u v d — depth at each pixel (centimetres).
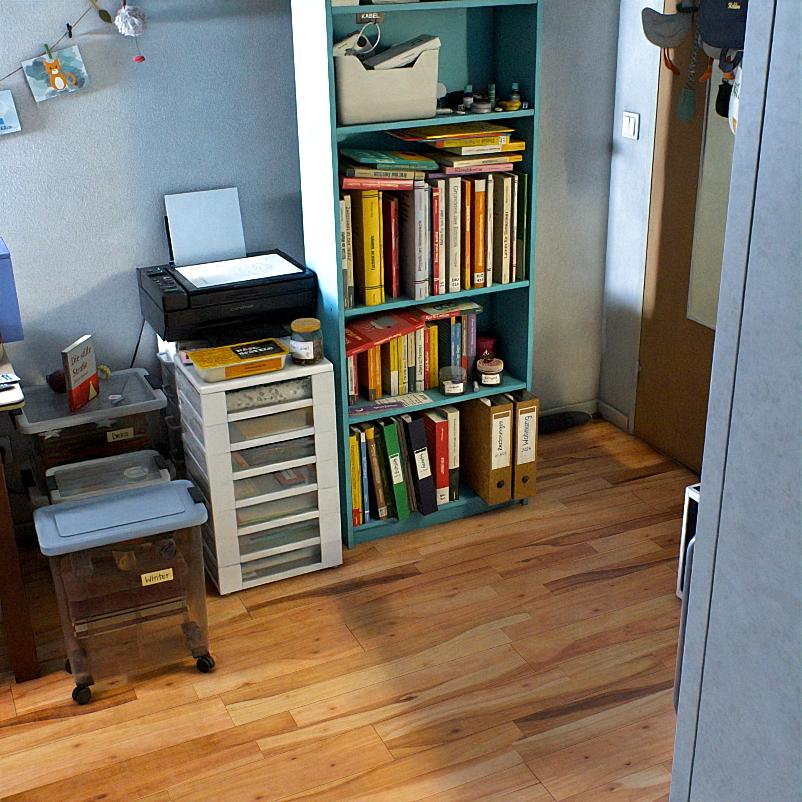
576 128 358.4
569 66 349.2
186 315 288.1
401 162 285.1
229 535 290.8
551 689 258.5
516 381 325.8
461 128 295.7
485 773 233.3
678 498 342.9
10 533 250.2
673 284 349.6
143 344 322.1
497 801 225.8
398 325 307.0
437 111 286.8
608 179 370.7
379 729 246.8
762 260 49.4
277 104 313.7
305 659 271.1
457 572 306.2
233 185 316.6
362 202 283.2
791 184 46.9
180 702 256.9
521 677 262.8
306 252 304.3
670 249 347.7
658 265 354.8
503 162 296.9
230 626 284.6
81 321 311.9
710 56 297.9
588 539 321.1
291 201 325.8
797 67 45.4
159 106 300.1
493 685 260.3
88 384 297.0
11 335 268.1
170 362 306.0
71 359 287.3
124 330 318.1
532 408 319.5
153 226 311.0
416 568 308.5
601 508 338.0
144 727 249.1
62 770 236.8
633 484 352.0
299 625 284.4
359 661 269.9
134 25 282.1
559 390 393.8
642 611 287.0
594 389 400.5
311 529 320.5
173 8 292.7
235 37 302.2
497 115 289.5
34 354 309.6
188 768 236.5
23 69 282.5
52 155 292.9
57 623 287.4
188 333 293.7
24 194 293.3
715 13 274.9
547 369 388.2
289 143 319.3
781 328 49.0
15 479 320.1
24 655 262.5
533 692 257.6
